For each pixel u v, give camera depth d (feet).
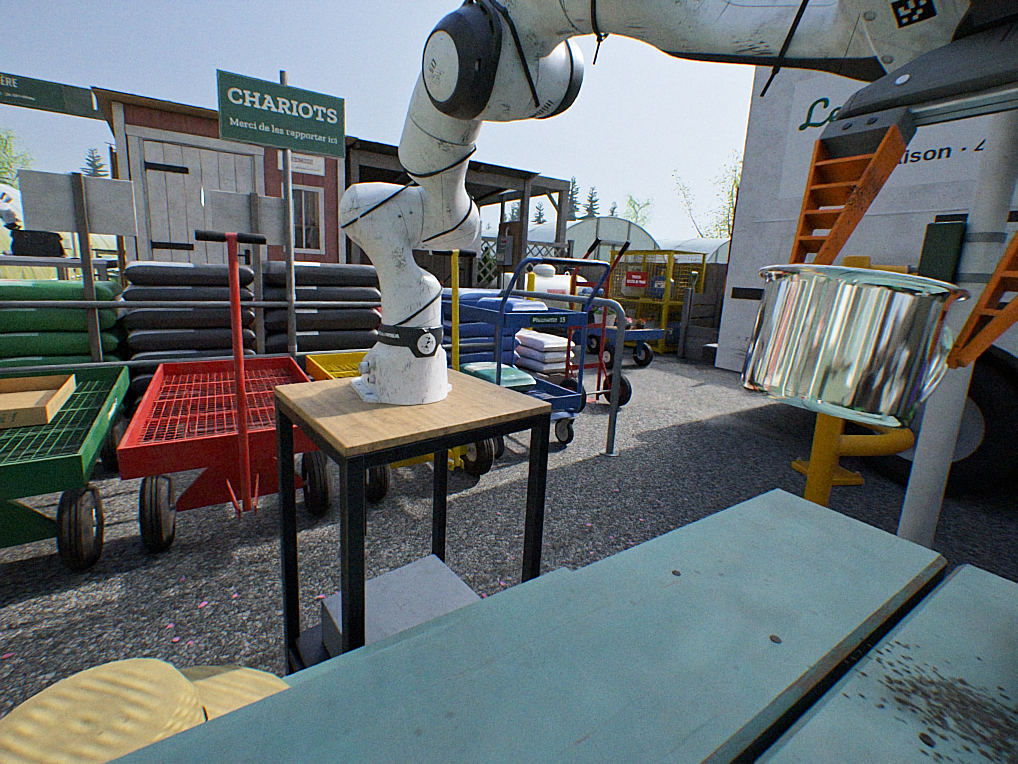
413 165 2.290
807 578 1.162
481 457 6.773
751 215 9.172
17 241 15.080
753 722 0.779
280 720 0.742
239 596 4.350
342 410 2.558
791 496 1.607
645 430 9.600
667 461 8.025
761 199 8.992
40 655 3.619
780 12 1.276
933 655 0.935
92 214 7.041
